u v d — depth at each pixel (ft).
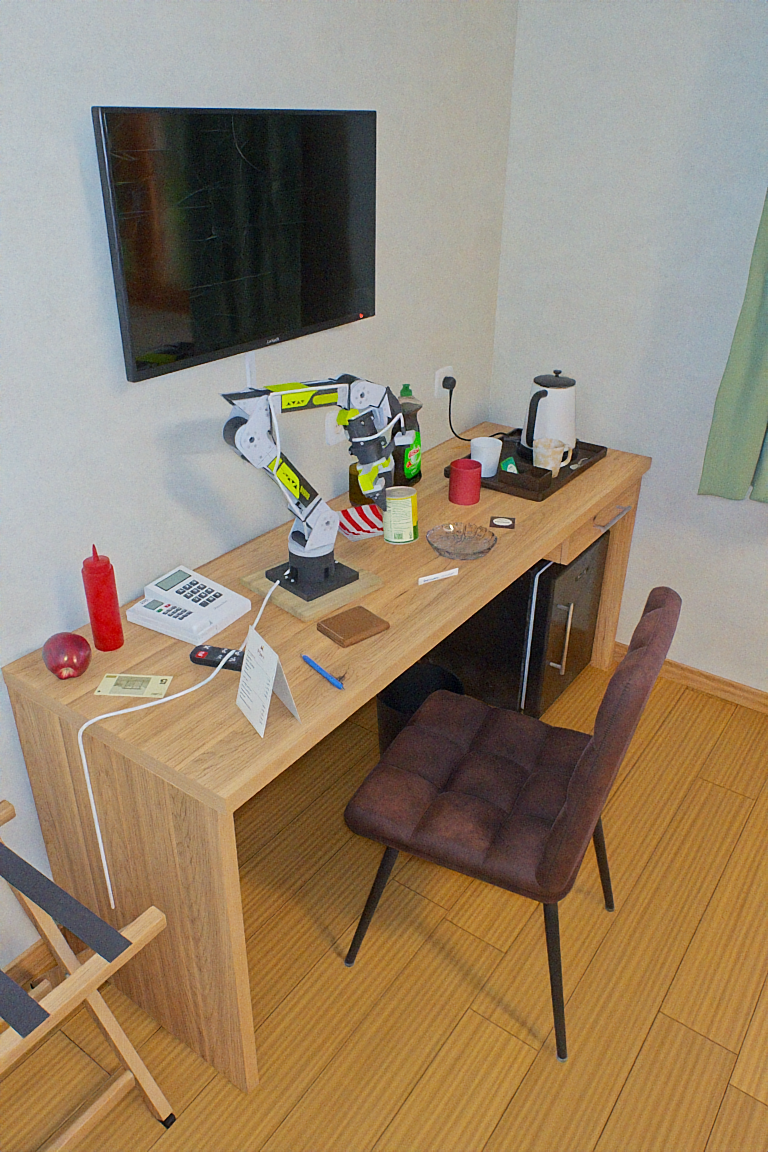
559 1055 5.429
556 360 8.568
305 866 6.843
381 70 6.300
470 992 5.869
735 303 7.390
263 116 5.186
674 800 7.533
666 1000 5.825
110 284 4.932
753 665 8.564
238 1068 5.162
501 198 8.204
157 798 4.450
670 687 9.028
